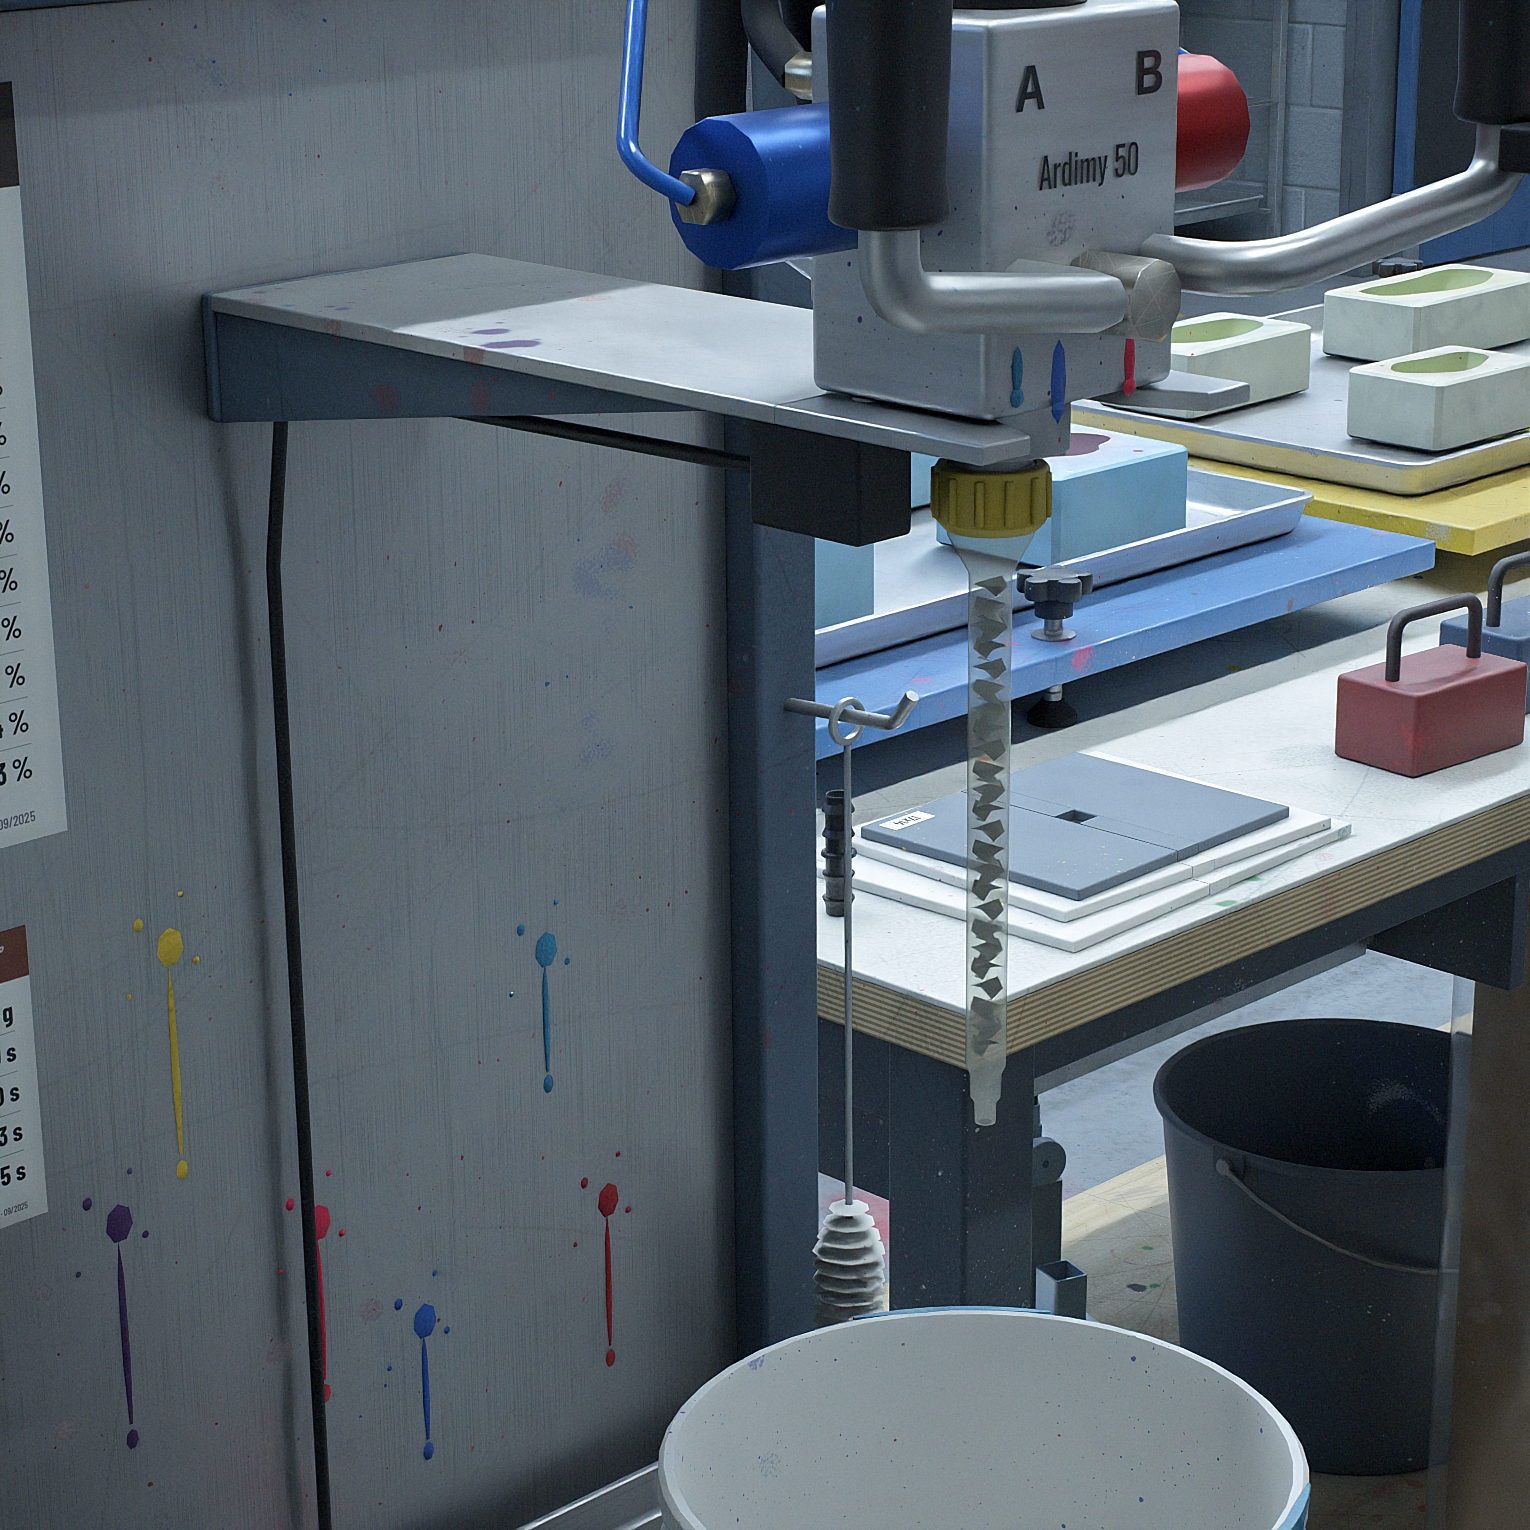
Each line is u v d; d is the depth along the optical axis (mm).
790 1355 1226
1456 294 2680
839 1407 1242
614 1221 1467
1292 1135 2618
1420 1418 2426
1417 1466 2442
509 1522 1460
